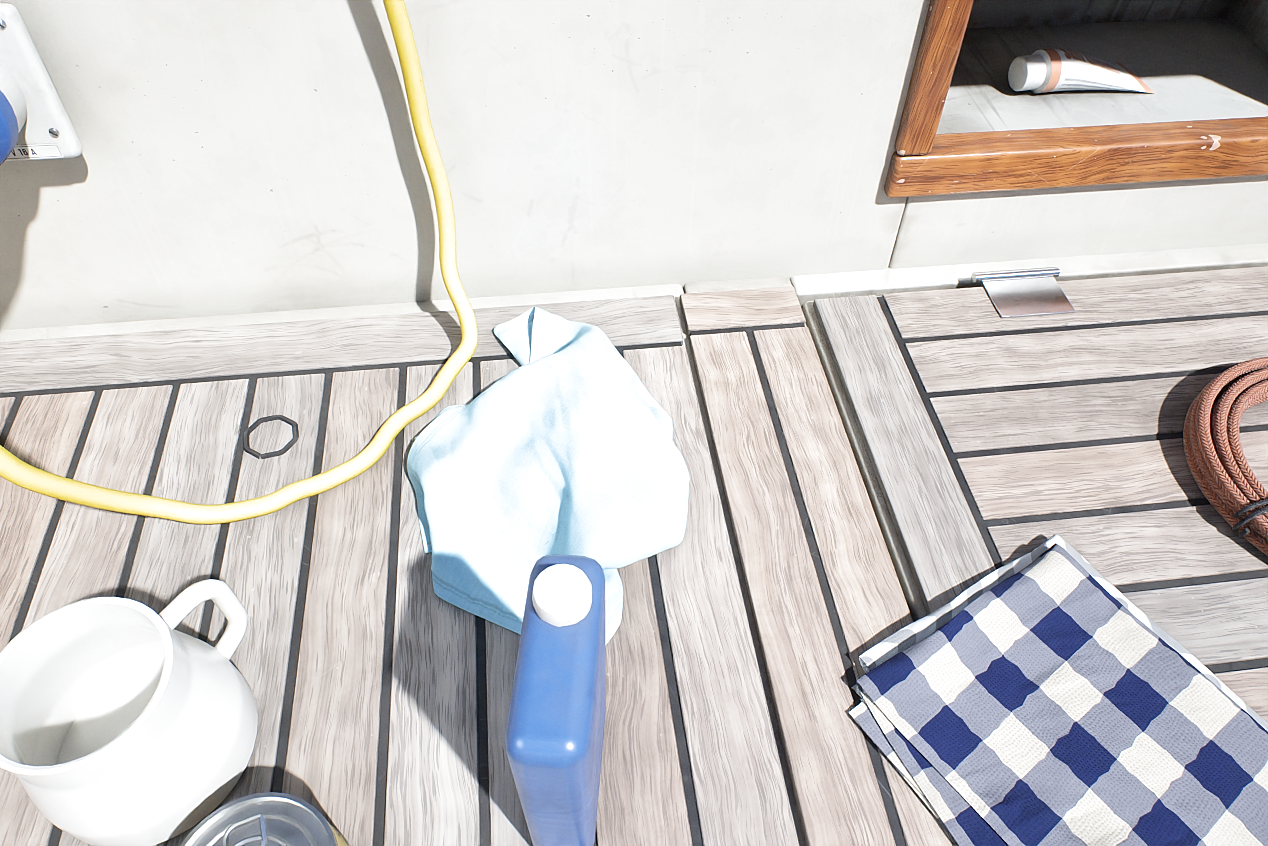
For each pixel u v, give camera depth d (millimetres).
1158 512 543
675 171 606
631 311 646
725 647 480
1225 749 440
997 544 526
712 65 555
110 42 500
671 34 537
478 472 528
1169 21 794
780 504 540
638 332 632
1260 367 598
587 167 595
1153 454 572
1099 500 548
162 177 562
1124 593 506
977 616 478
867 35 554
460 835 416
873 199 644
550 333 618
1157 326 648
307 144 558
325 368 605
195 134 544
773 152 605
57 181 555
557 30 527
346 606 490
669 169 605
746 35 544
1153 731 447
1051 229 686
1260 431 587
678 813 425
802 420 583
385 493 539
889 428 581
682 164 603
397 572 505
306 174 573
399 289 648
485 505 520
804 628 488
